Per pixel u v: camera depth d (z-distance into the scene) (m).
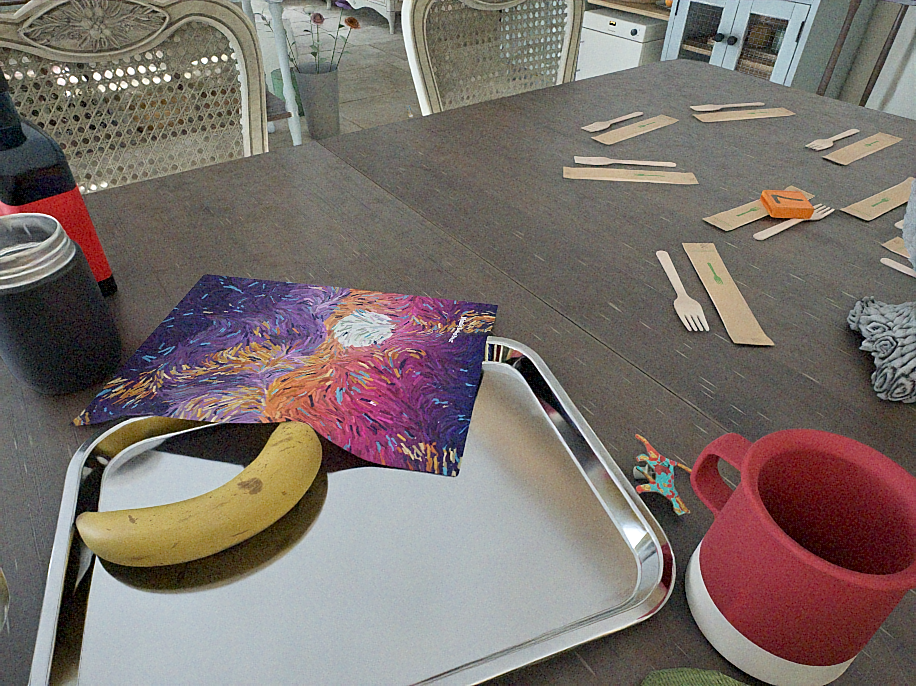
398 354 0.476
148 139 0.906
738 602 0.291
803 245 0.652
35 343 0.422
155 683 0.303
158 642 0.318
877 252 0.642
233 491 0.350
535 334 0.527
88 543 0.342
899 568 0.276
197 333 0.522
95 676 0.305
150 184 0.753
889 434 0.439
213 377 0.476
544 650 0.301
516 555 0.360
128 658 0.312
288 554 0.359
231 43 0.912
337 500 0.389
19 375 0.443
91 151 2.223
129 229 0.664
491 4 1.106
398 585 0.345
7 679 0.304
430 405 0.454
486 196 0.736
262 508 0.351
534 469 0.411
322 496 0.391
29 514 0.379
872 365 0.499
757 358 0.504
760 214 0.702
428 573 0.350
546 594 0.341
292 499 0.365
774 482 0.321
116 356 0.478
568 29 1.236
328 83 2.707
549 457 0.419
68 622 0.316
